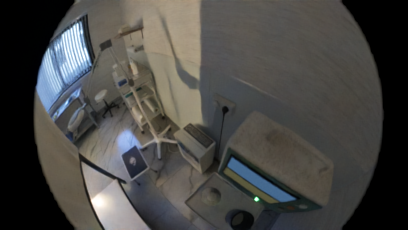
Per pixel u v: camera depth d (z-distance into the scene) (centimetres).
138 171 100.4
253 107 56.2
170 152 143.5
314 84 27.9
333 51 15.4
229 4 30.8
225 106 65.4
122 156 109.7
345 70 14.4
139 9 67.8
